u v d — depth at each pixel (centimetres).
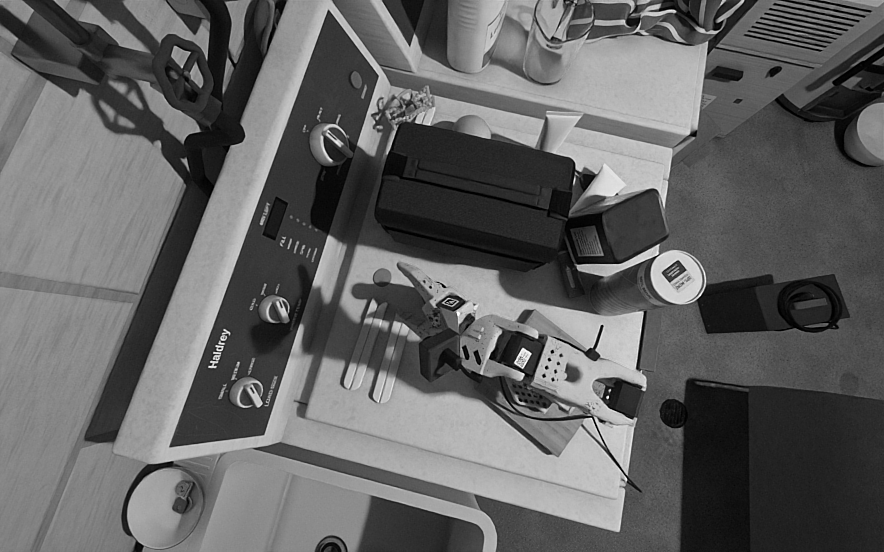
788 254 158.0
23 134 33.8
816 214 161.6
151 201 48.8
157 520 58.1
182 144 51.5
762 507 107.3
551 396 41.1
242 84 60.5
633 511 138.7
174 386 42.3
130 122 43.4
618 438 55.3
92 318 44.8
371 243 60.9
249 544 76.6
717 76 135.1
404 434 55.3
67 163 37.9
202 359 44.0
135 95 43.2
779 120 170.2
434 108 64.8
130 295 49.3
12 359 37.4
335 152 55.0
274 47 50.9
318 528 87.5
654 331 58.0
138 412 41.8
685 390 147.1
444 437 55.2
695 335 151.3
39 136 35.0
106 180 42.3
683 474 141.2
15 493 40.8
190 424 43.8
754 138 168.4
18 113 33.2
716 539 137.0
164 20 44.5
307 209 54.8
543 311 58.9
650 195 51.6
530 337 34.5
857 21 113.7
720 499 139.6
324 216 57.9
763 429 110.5
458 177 43.8
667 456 142.4
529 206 44.2
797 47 120.5
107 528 55.0
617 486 54.1
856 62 141.2
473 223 43.8
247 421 50.6
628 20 71.2
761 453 110.1
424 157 45.3
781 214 161.5
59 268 39.5
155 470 56.8
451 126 65.0
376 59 68.3
